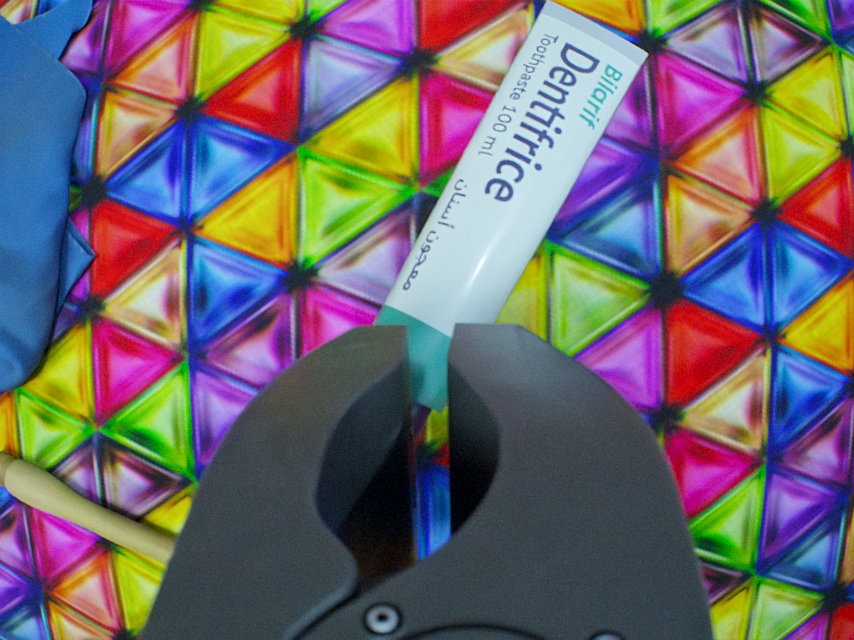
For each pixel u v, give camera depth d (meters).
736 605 0.218
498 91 0.207
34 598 0.228
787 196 0.214
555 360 0.117
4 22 0.220
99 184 0.222
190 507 0.078
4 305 0.193
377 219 0.219
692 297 0.217
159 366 0.223
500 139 0.198
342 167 0.219
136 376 0.224
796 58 0.213
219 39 0.220
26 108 0.210
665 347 0.217
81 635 0.228
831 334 0.215
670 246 0.216
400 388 0.119
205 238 0.221
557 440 0.090
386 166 0.219
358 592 0.071
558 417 0.095
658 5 0.214
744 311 0.216
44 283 0.203
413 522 0.142
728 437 0.217
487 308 0.191
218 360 0.222
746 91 0.214
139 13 0.220
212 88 0.220
